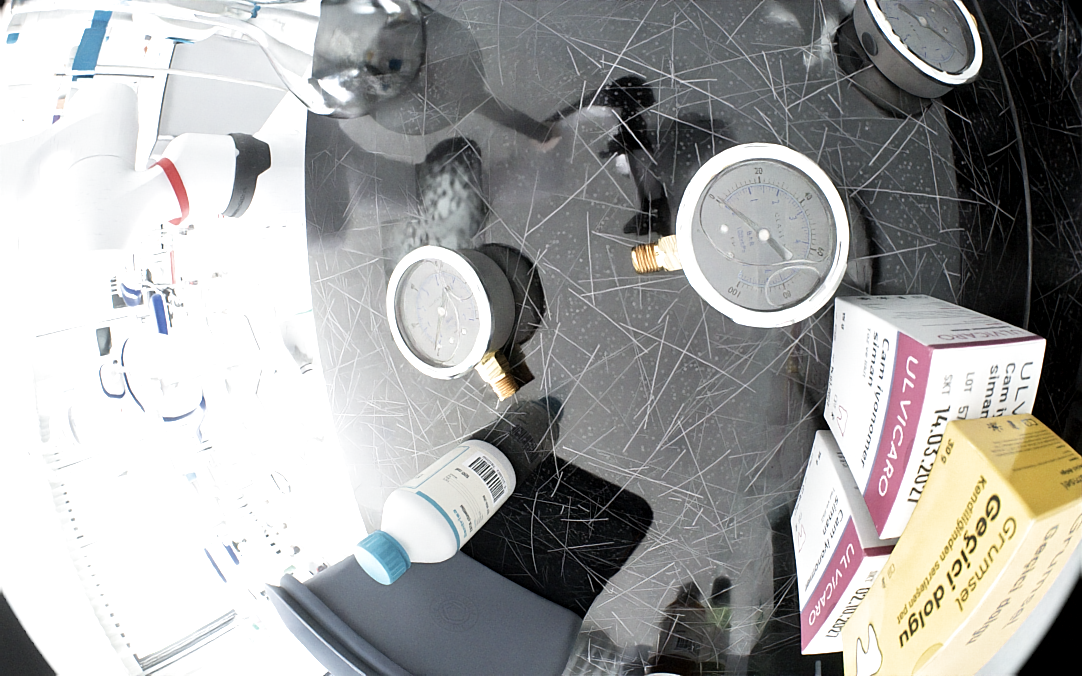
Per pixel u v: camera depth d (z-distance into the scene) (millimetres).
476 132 199
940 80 72
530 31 175
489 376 197
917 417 59
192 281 2673
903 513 59
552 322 196
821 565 93
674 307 169
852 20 103
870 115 112
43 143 116
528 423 212
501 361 201
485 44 188
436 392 239
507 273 203
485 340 177
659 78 154
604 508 199
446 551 159
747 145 117
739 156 119
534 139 185
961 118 85
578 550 212
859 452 93
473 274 174
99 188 198
